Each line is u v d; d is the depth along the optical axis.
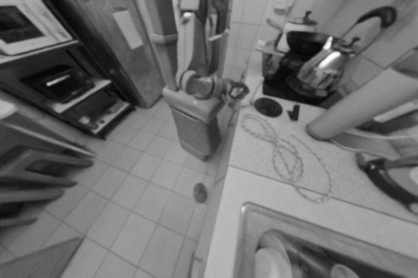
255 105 0.392
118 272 0.684
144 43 1.195
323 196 0.229
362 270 0.230
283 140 0.313
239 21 0.920
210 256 0.172
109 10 0.813
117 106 1.436
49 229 0.792
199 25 0.218
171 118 1.537
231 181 0.244
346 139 0.326
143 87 1.377
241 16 0.890
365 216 0.208
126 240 0.779
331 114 0.263
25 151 0.711
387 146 0.315
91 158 1.149
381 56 0.408
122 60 1.027
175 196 0.966
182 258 0.735
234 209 0.213
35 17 0.623
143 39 1.168
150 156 1.187
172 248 0.764
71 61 1.049
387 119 0.291
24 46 0.634
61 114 0.862
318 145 0.309
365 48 0.297
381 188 0.235
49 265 0.601
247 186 0.239
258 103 0.397
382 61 0.401
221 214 0.207
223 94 0.294
